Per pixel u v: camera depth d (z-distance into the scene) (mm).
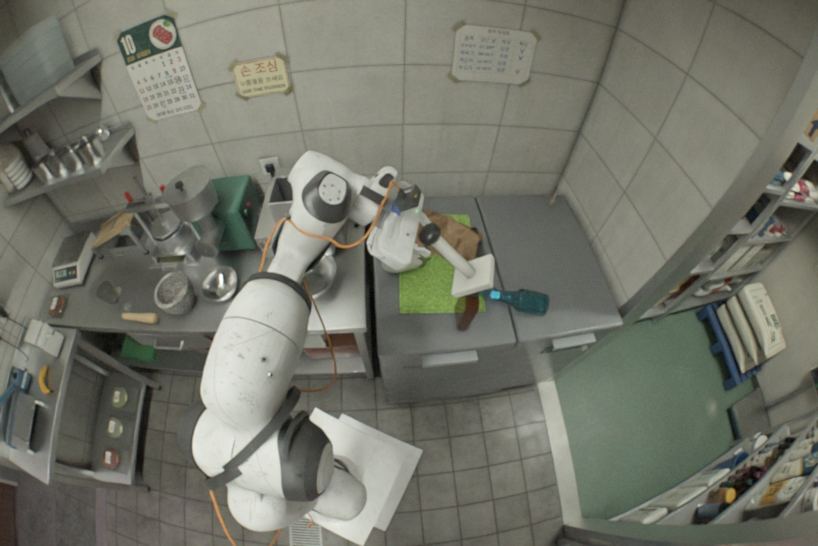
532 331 1017
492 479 1486
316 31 864
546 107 1151
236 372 298
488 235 1270
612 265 1121
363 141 1246
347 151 1277
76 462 1037
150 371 1751
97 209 1292
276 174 1212
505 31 895
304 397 1753
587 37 891
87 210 1280
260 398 303
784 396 1205
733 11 362
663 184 810
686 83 622
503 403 1748
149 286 1195
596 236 1219
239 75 937
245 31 818
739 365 1548
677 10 548
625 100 915
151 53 777
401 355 981
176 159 1172
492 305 1076
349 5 807
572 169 1351
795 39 219
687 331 1971
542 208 1364
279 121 1123
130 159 1085
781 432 883
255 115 1084
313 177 532
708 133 592
